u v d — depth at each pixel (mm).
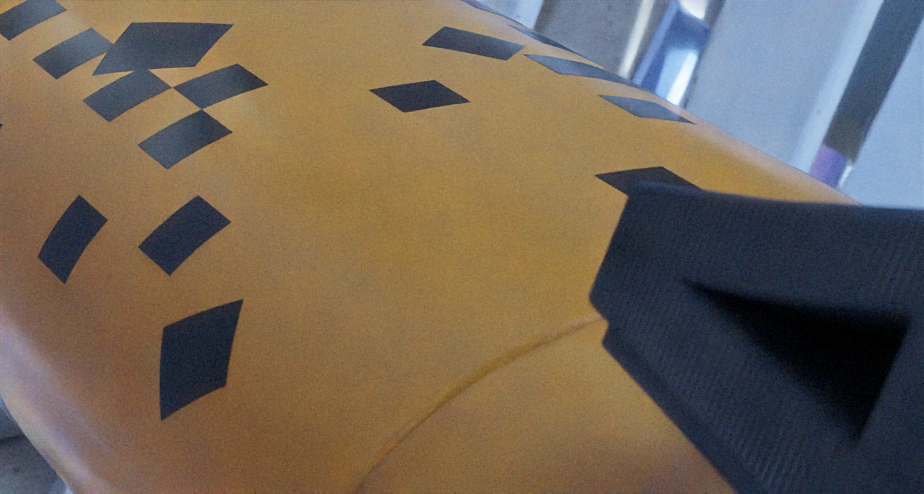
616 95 104
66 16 113
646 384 65
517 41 111
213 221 93
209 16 111
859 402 56
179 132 100
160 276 92
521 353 80
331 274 87
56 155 103
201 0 113
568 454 74
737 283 60
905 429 51
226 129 99
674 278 63
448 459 76
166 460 87
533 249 86
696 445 61
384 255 87
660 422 74
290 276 88
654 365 63
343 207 91
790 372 57
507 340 80
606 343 68
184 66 105
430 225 88
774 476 55
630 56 2951
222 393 85
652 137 98
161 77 105
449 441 77
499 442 76
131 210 96
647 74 3006
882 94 1877
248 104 101
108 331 93
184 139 99
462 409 78
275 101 100
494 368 79
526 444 75
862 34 759
